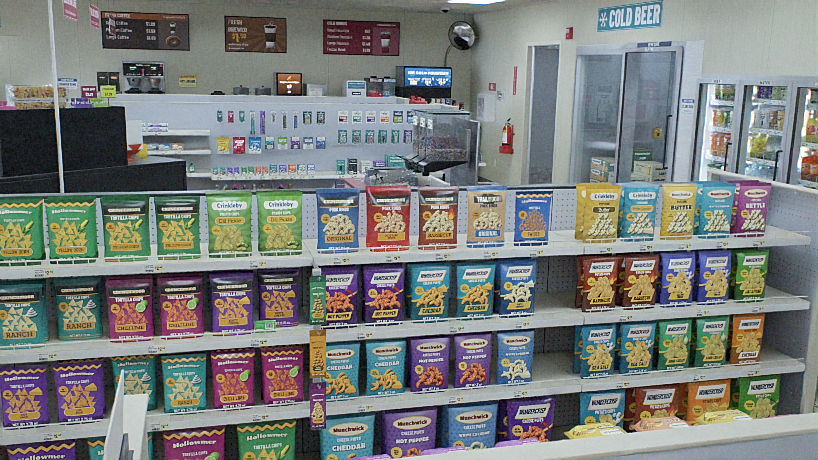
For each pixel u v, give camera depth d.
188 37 11.860
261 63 12.223
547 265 3.578
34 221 2.725
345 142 8.238
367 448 3.138
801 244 3.523
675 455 1.532
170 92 11.964
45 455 2.825
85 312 2.841
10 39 12.558
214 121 8.013
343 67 12.560
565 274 3.611
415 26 12.727
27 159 4.963
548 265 3.584
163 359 2.887
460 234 3.424
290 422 3.057
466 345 3.187
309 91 11.877
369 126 8.496
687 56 7.383
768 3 6.328
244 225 2.912
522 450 1.485
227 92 12.178
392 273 3.067
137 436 1.507
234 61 12.114
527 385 3.277
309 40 12.341
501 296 3.207
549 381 3.325
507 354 3.232
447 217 3.106
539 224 3.213
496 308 3.283
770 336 3.893
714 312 3.426
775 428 1.602
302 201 3.231
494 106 12.096
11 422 2.774
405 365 3.469
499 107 11.949
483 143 12.658
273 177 7.976
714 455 1.557
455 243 3.148
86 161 5.293
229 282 2.909
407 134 8.387
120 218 2.793
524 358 3.251
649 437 1.550
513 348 3.234
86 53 11.558
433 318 3.136
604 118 9.787
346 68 12.575
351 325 3.014
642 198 3.323
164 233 2.840
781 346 3.822
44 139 5.036
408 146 8.589
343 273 3.026
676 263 3.392
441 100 12.401
